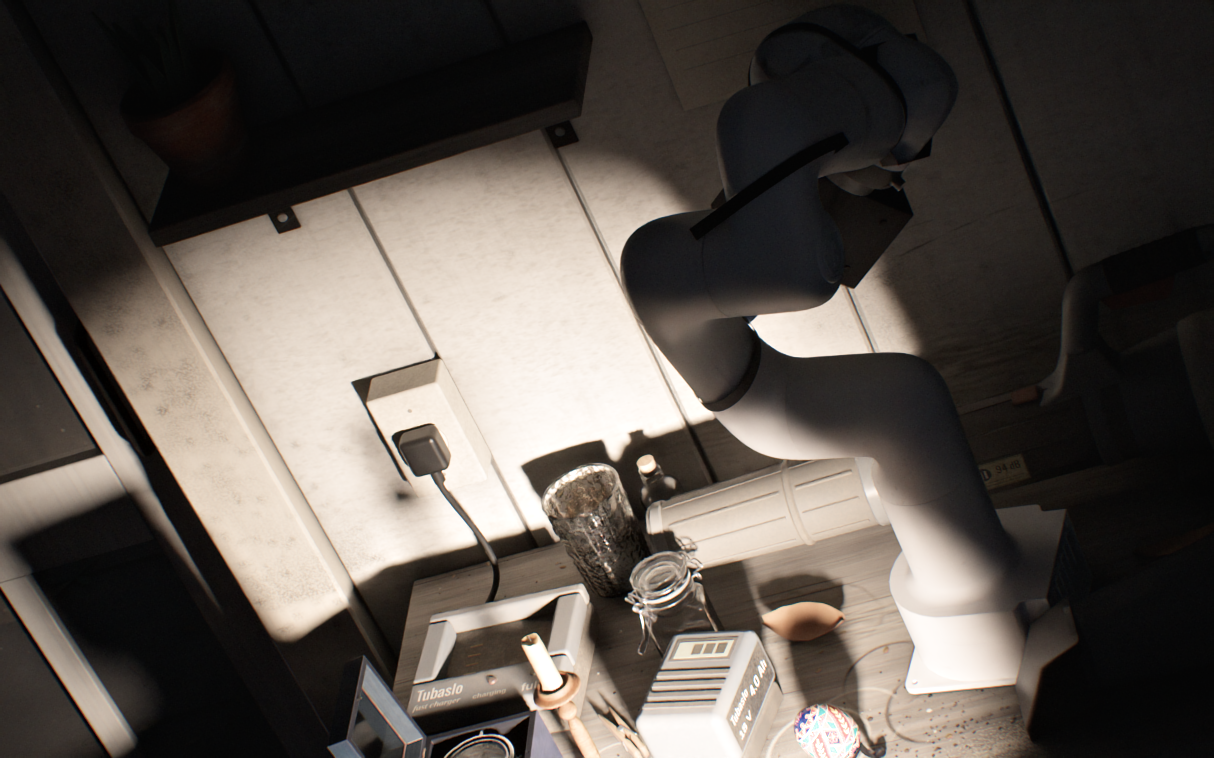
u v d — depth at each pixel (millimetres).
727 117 2165
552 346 2673
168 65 2440
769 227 2151
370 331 2680
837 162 2215
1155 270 2412
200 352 2679
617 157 2551
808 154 2146
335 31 2502
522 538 2805
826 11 2319
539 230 2602
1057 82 2474
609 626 2669
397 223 2610
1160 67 2457
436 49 2504
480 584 2796
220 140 2462
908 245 2579
